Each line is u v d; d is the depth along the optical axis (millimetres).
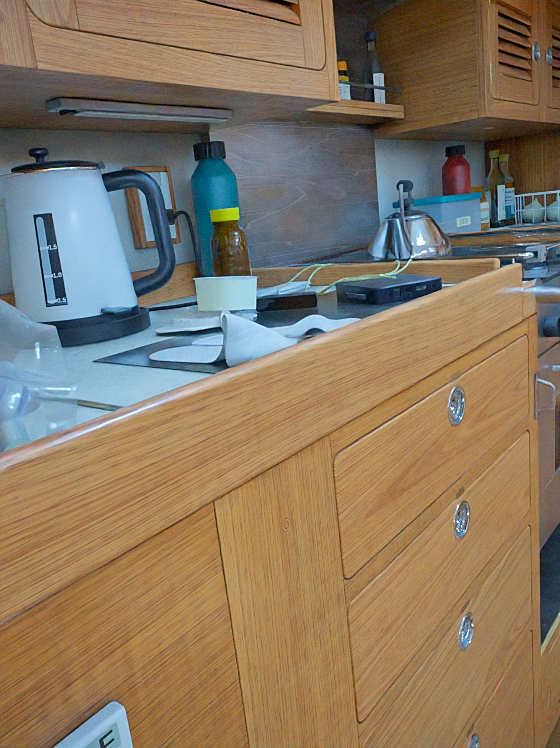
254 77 851
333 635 543
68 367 665
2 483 299
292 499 483
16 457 305
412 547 649
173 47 742
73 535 331
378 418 576
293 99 942
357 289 864
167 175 1129
